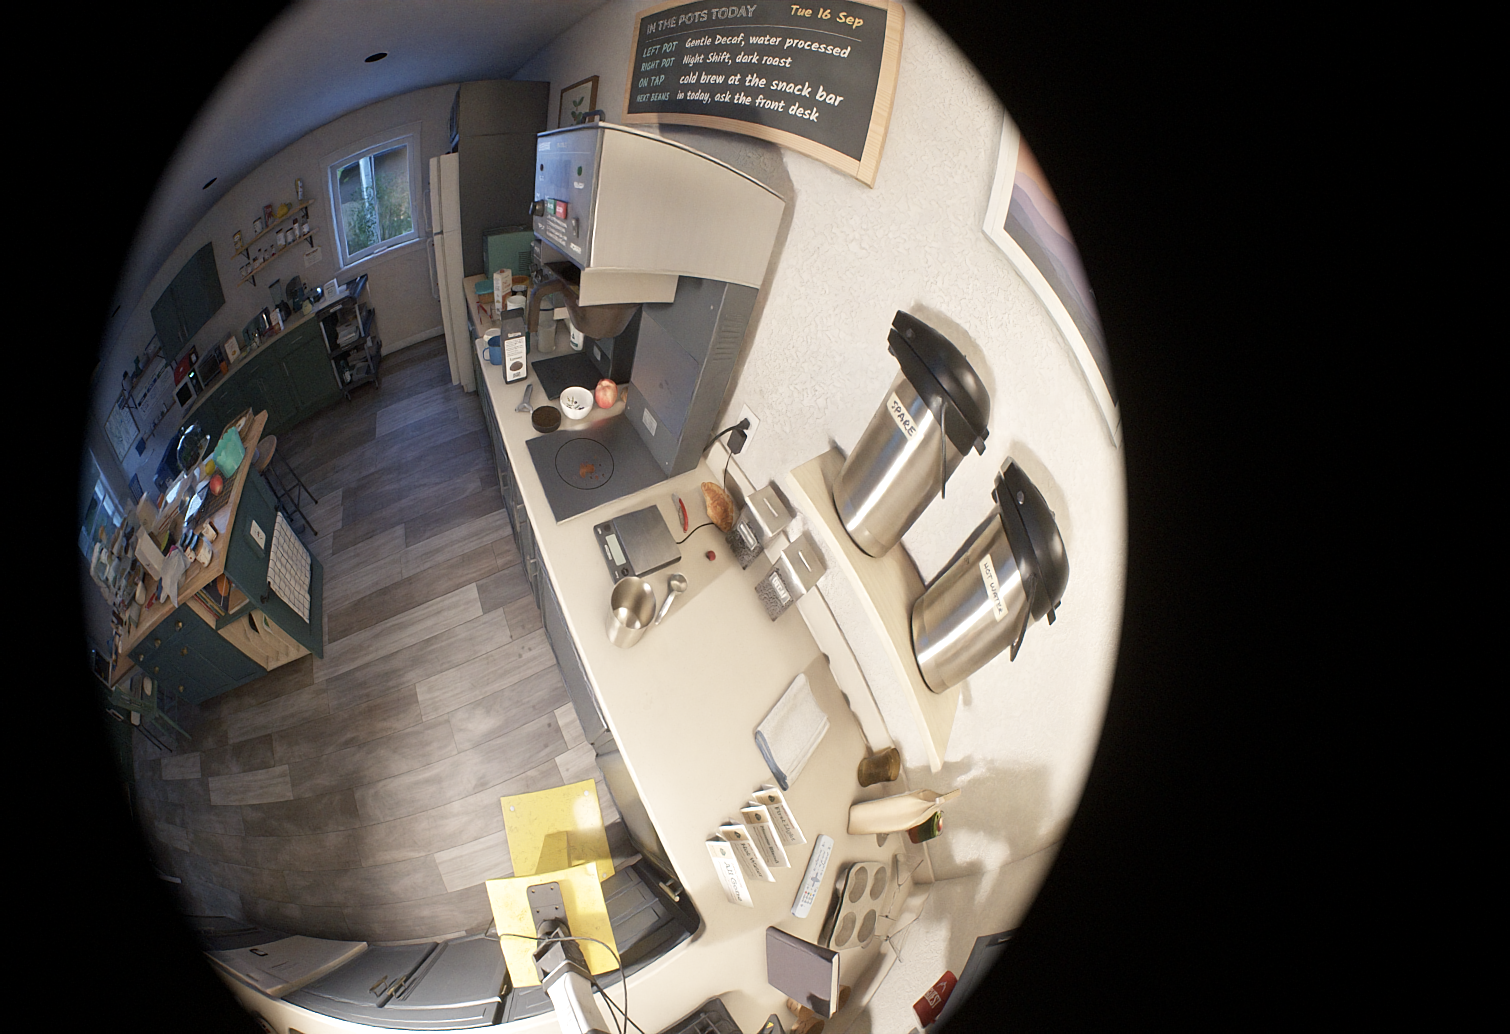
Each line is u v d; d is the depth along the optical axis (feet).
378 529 5.736
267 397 5.578
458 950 1.915
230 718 2.607
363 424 7.281
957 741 0.990
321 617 4.481
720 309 1.902
